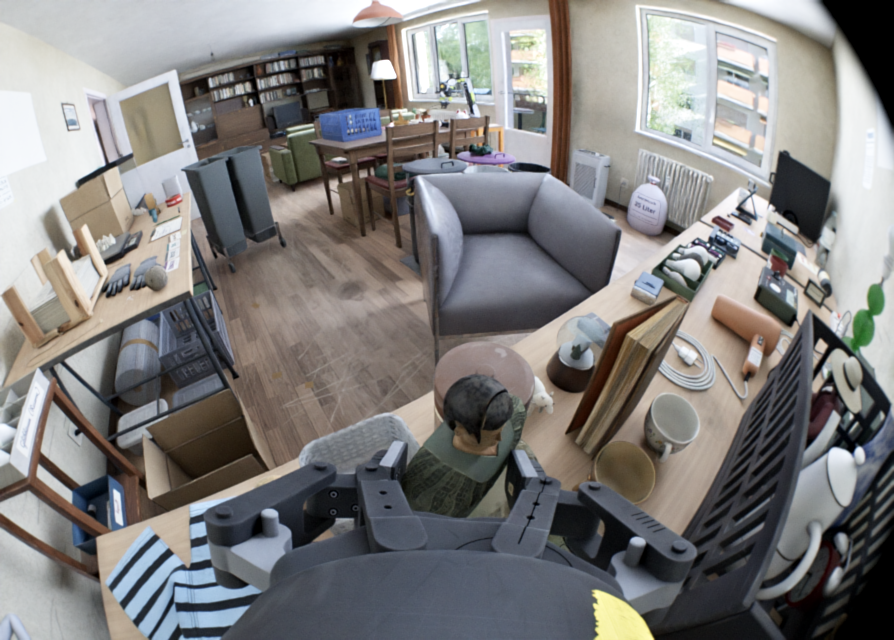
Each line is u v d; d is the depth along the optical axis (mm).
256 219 2532
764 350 407
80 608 520
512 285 1199
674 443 317
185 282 914
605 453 349
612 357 336
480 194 1447
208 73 4580
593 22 1935
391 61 4684
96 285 986
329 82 5848
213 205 2229
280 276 2400
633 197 2379
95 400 1346
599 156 2550
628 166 2559
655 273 660
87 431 655
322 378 1596
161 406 1360
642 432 397
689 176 1934
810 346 167
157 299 864
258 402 1517
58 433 926
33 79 907
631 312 598
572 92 2667
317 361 1688
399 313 1909
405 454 159
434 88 4551
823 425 139
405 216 2988
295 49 5302
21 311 681
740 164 1497
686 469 331
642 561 60
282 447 1319
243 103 5511
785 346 421
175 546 347
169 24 1969
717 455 326
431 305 1198
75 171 1682
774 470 140
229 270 2604
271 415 1452
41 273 888
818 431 144
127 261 1173
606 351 323
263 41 4188
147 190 3409
